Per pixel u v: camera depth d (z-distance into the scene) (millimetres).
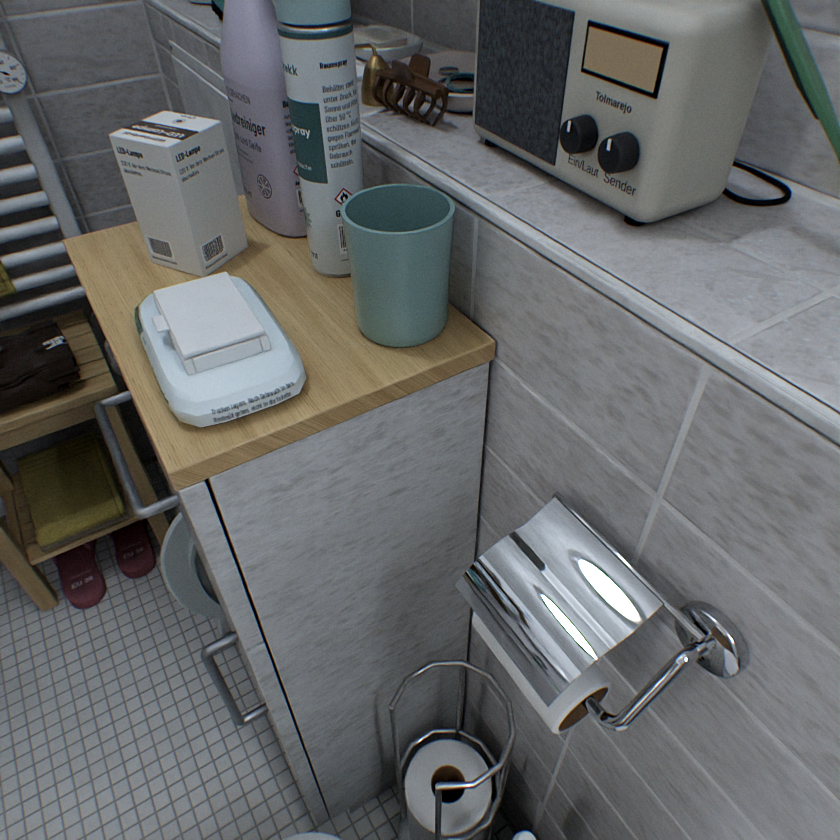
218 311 448
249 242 604
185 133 500
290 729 691
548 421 469
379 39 703
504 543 453
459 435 537
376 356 472
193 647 1184
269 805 992
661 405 363
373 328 470
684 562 397
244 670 1150
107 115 1074
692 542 384
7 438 1003
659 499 396
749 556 349
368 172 566
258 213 620
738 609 372
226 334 428
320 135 471
